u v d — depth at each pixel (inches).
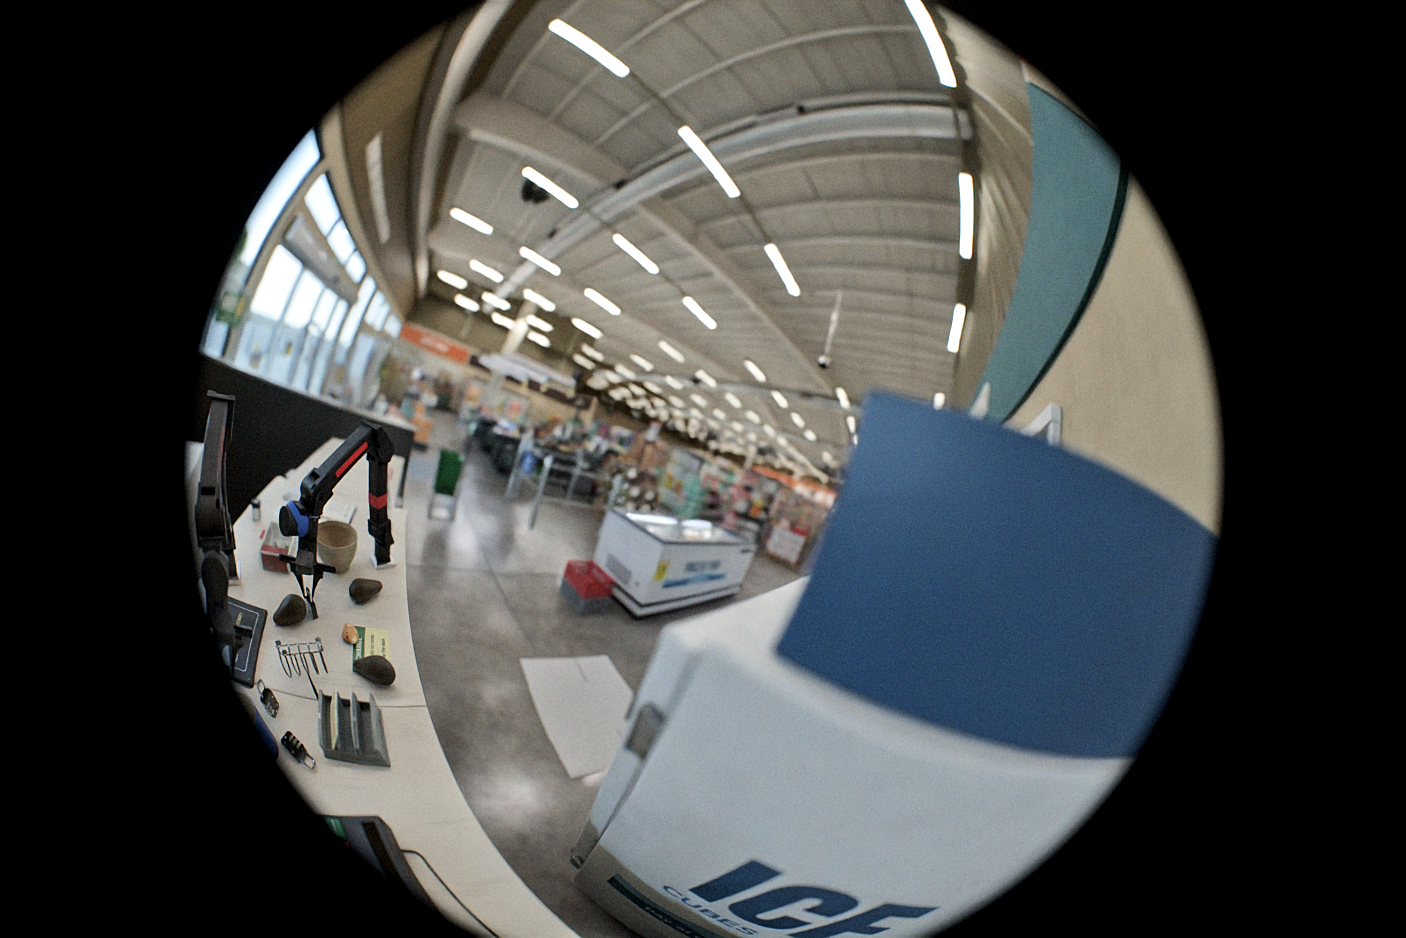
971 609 5.93
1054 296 17.78
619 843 8.35
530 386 571.87
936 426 7.73
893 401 8.70
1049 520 4.88
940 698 5.54
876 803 4.34
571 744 38.91
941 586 6.70
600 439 280.24
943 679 5.73
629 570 106.63
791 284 171.77
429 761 6.92
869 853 3.14
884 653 7.12
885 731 5.52
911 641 6.76
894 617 7.30
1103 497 3.46
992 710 4.24
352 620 11.59
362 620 12.65
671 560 106.52
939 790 3.40
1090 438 13.47
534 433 255.46
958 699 5.16
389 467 43.53
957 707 5.07
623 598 105.62
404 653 13.80
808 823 5.07
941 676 5.81
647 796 8.68
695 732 8.60
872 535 8.33
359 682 7.61
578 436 336.01
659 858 6.81
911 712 5.91
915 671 6.36
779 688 7.63
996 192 32.10
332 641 7.94
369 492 18.56
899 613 7.24
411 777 4.70
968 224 64.00
